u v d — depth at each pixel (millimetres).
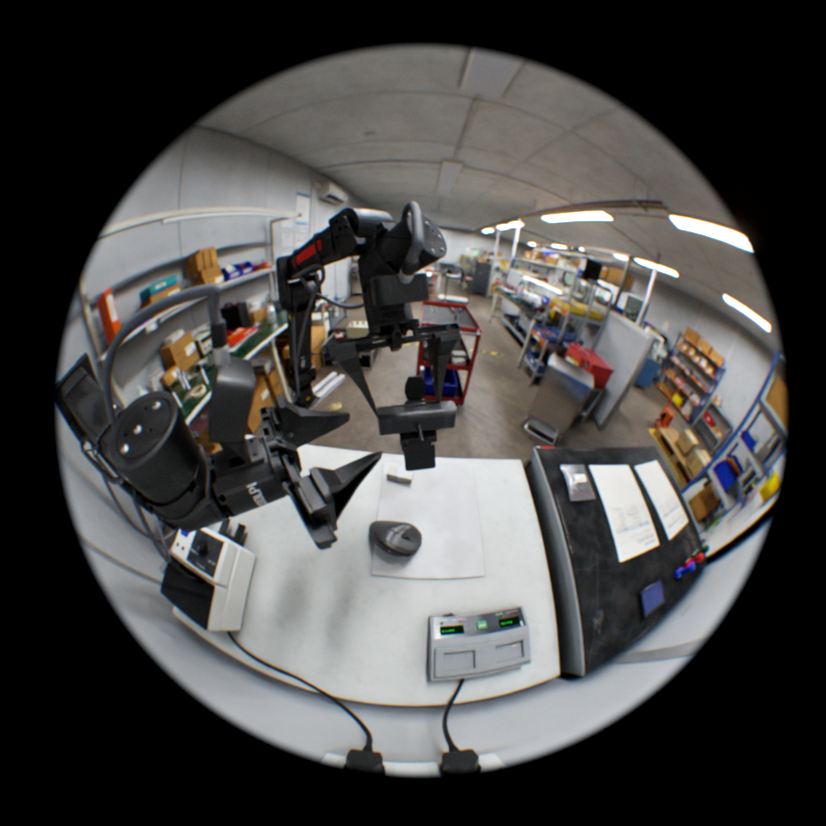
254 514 379
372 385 2315
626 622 161
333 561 346
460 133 997
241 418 100
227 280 1142
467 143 1193
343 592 301
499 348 3431
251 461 128
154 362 746
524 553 383
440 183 2729
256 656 138
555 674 146
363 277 227
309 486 135
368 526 418
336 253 236
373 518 433
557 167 1145
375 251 199
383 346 252
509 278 4873
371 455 197
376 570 344
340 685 145
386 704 126
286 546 346
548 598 295
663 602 144
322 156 1389
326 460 532
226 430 95
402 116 736
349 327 2406
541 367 2487
